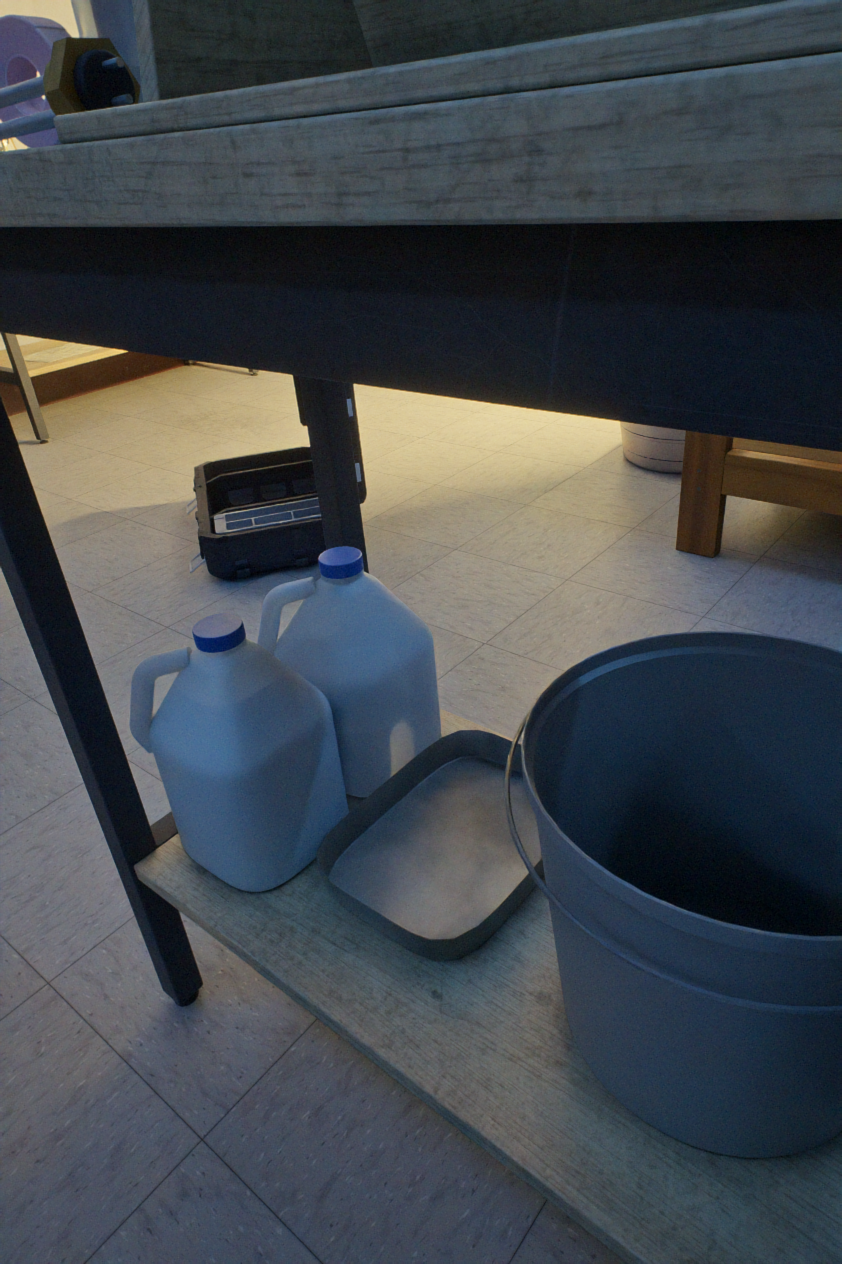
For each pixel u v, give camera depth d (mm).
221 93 276
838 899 669
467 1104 611
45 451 2905
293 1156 820
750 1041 477
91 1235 777
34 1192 813
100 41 391
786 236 223
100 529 2252
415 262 302
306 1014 951
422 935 739
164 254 390
